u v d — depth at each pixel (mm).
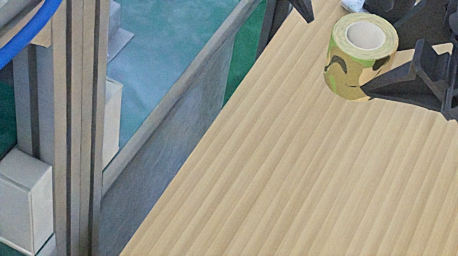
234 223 846
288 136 944
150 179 1297
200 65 1000
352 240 847
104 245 1209
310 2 635
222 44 1060
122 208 1219
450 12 583
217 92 1477
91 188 820
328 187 895
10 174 691
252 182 888
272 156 919
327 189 893
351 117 978
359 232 856
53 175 713
